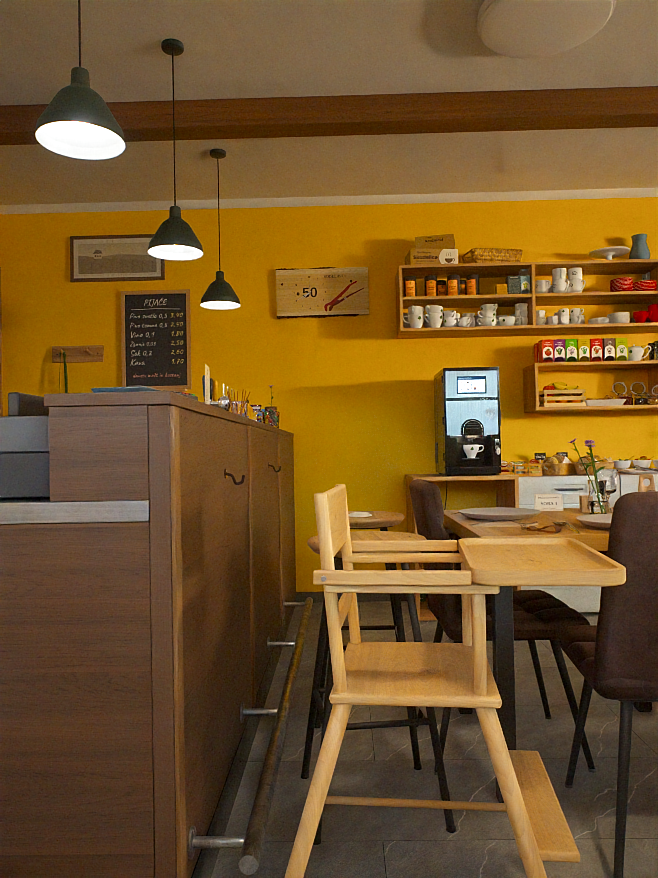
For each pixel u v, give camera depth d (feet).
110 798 4.238
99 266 14.889
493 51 9.445
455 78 10.115
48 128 5.888
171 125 10.560
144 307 14.848
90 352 14.766
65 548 4.270
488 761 7.084
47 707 4.255
